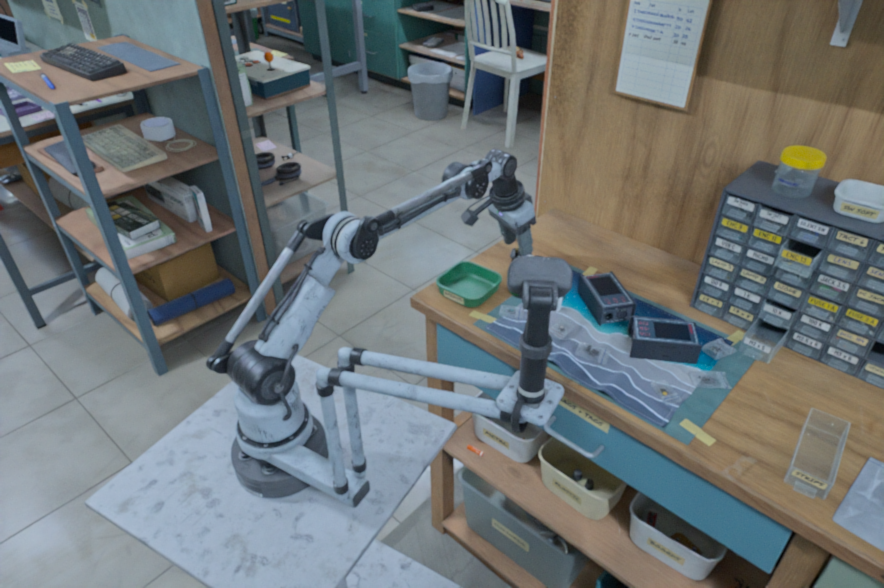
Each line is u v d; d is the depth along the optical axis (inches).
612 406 40.77
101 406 84.01
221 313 92.01
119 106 91.56
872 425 39.52
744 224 46.08
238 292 95.53
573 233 58.05
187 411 83.13
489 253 55.40
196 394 85.59
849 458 37.49
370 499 40.97
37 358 91.60
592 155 56.43
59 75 73.37
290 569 37.20
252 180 86.36
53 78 72.51
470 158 145.84
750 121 46.07
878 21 38.67
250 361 37.38
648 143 52.24
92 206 72.88
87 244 84.28
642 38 48.07
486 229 120.17
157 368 87.59
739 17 43.60
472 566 65.61
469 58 161.98
